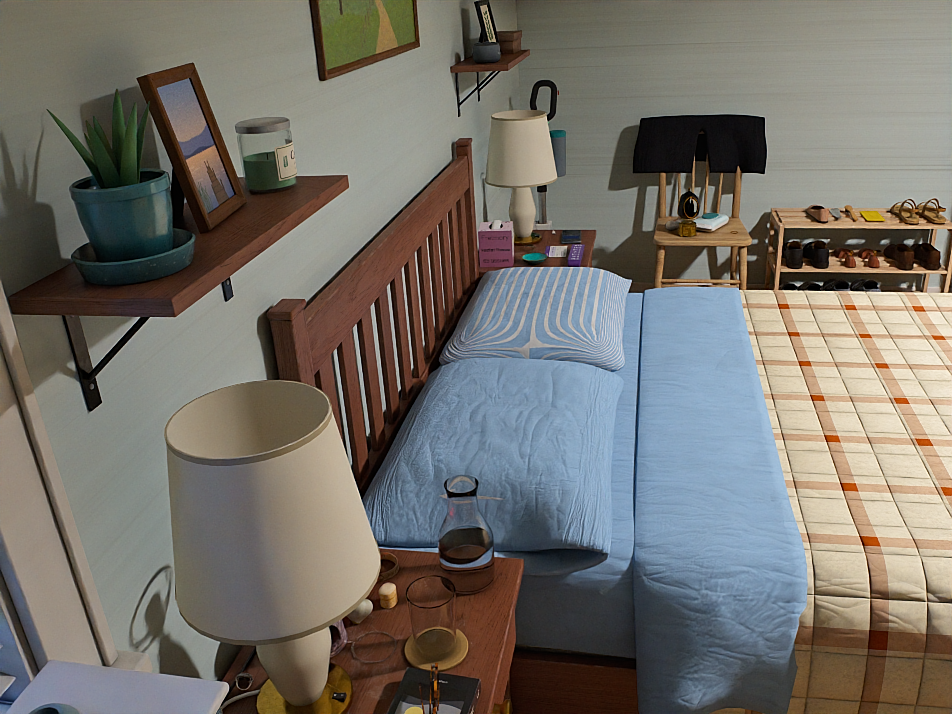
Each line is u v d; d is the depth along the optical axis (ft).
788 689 4.639
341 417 5.668
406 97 6.945
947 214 12.458
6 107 2.599
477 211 9.976
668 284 13.714
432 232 7.345
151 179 2.813
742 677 4.621
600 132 12.926
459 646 4.109
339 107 5.455
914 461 5.590
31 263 2.739
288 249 4.748
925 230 12.617
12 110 2.625
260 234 3.107
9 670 2.773
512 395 5.883
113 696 2.186
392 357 6.286
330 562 3.205
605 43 12.366
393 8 6.431
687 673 4.602
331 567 3.211
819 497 5.284
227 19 3.966
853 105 12.077
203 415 3.450
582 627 4.977
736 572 4.659
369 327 5.741
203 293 2.699
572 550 4.943
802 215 12.340
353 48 5.597
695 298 8.380
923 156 12.183
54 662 2.309
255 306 4.366
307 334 4.595
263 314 4.461
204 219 3.143
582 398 5.868
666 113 12.624
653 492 5.456
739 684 4.640
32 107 2.713
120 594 3.269
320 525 3.152
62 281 2.737
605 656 5.180
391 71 6.521
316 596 3.184
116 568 3.241
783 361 7.094
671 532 4.969
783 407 6.374
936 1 11.308
